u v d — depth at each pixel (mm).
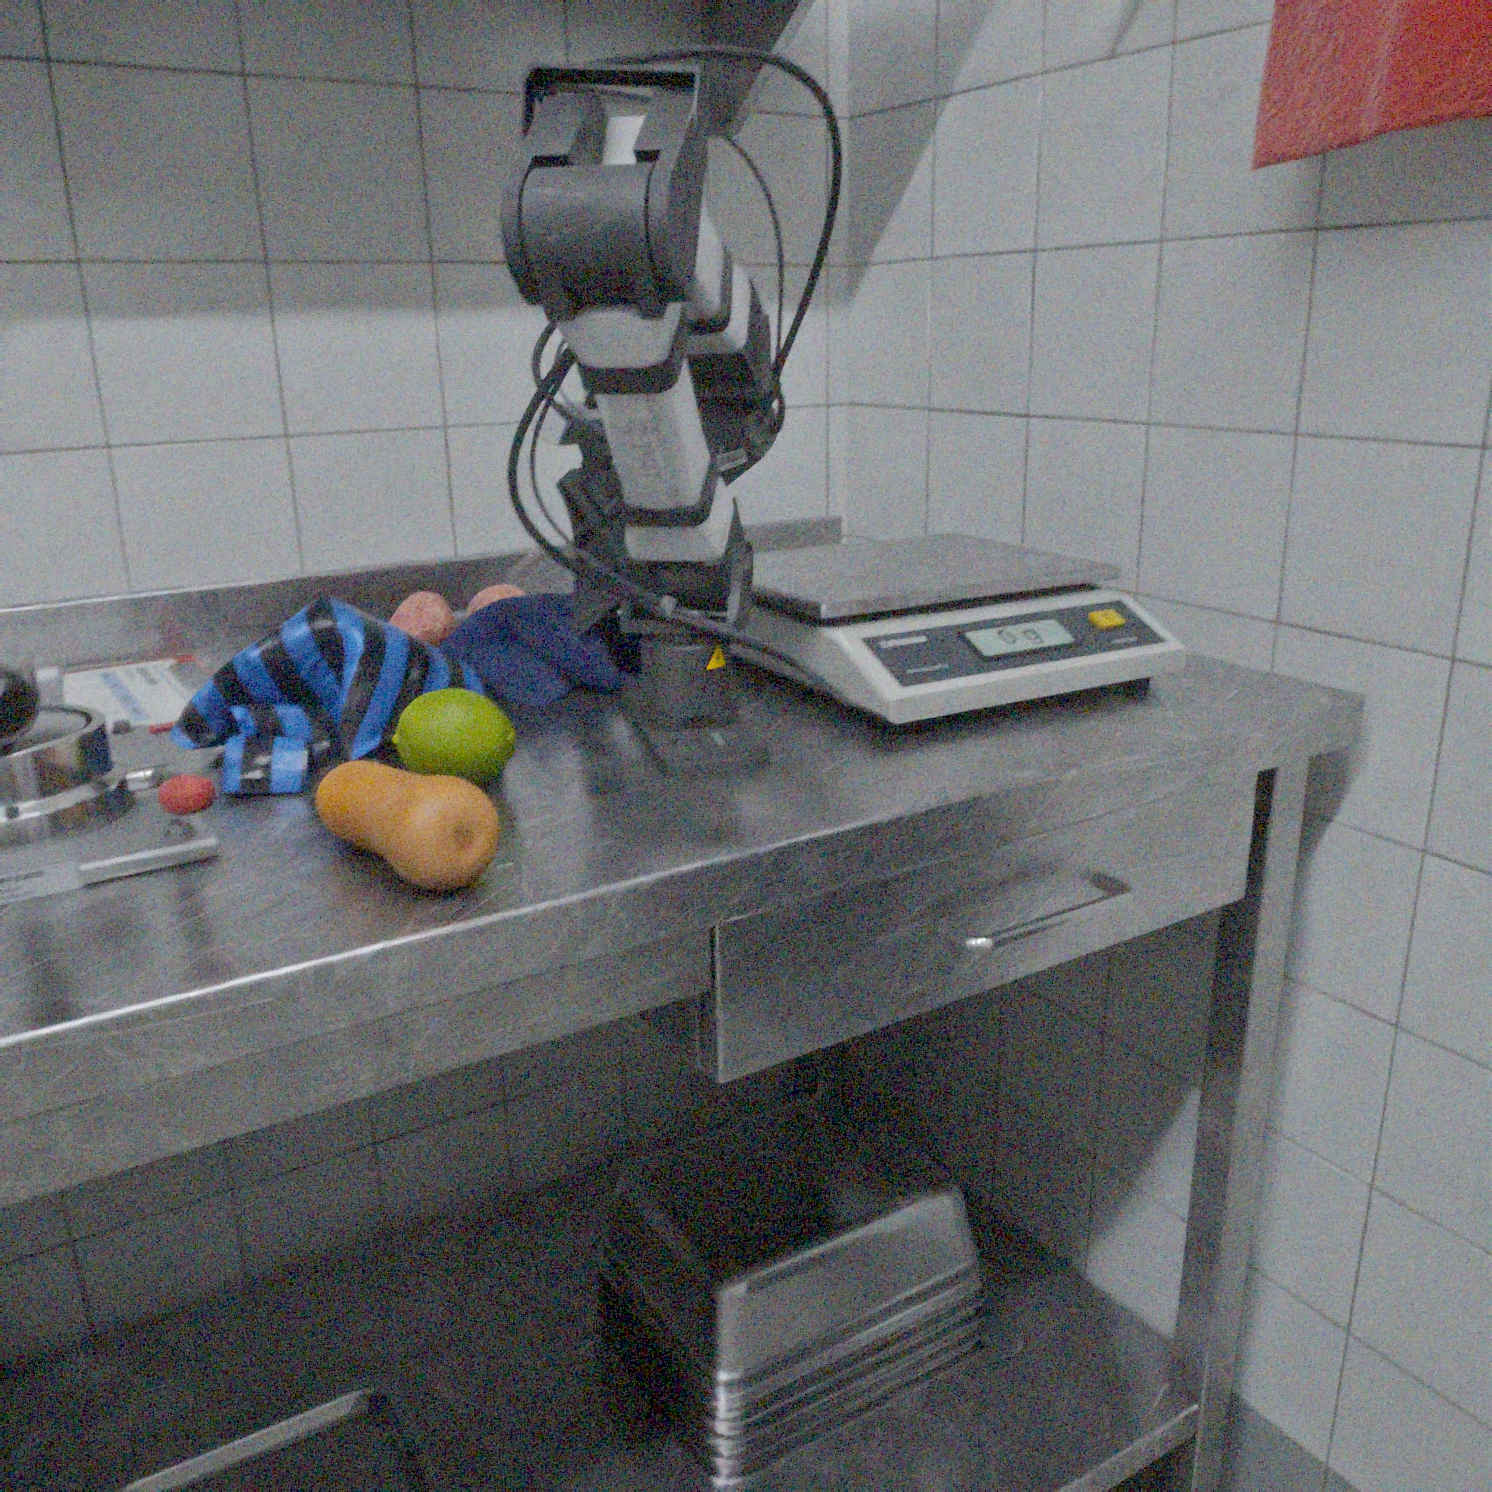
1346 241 967
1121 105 1118
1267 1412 1241
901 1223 1181
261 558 1221
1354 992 1078
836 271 1471
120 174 1083
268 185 1144
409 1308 1324
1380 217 941
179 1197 1336
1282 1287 1200
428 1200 1496
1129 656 985
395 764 857
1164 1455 1235
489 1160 1526
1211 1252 1137
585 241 668
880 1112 1736
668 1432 1169
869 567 1072
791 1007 794
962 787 803
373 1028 653
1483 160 873
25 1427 1182
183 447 1162
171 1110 608
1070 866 897
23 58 1028
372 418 1243
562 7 1238
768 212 1407
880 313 1443
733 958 761
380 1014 620
